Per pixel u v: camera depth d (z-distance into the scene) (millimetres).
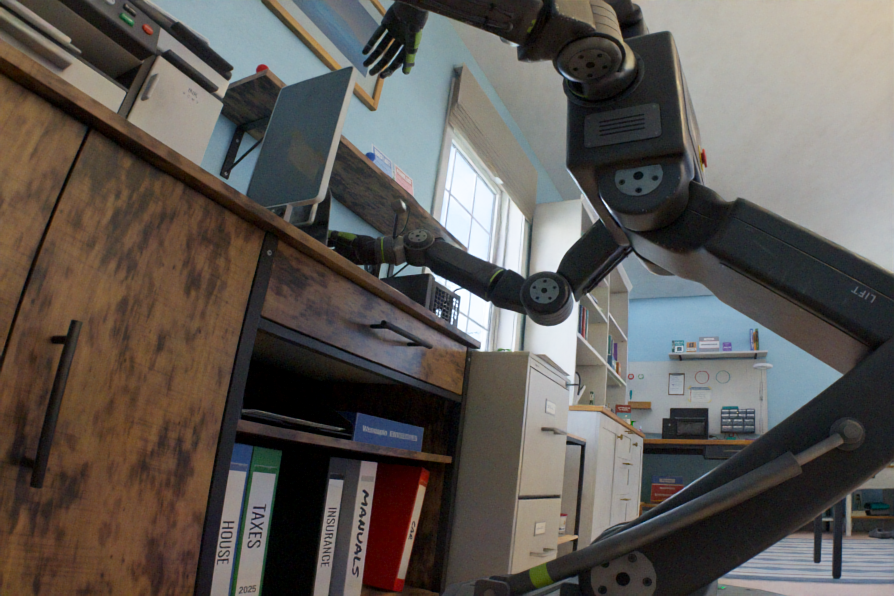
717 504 472
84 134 506
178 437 600
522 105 2946
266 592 894
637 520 531
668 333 5503
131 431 545
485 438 1262
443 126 2281
